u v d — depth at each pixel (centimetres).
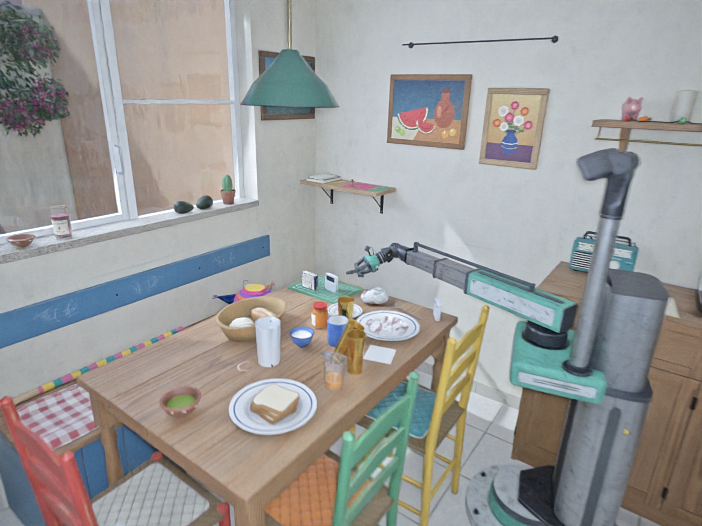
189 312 244.2
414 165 258.5
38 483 124.5
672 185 191.7
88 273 196.6
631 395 148.5
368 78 261.5
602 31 192.3
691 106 176.7
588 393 144.9
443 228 258.0
